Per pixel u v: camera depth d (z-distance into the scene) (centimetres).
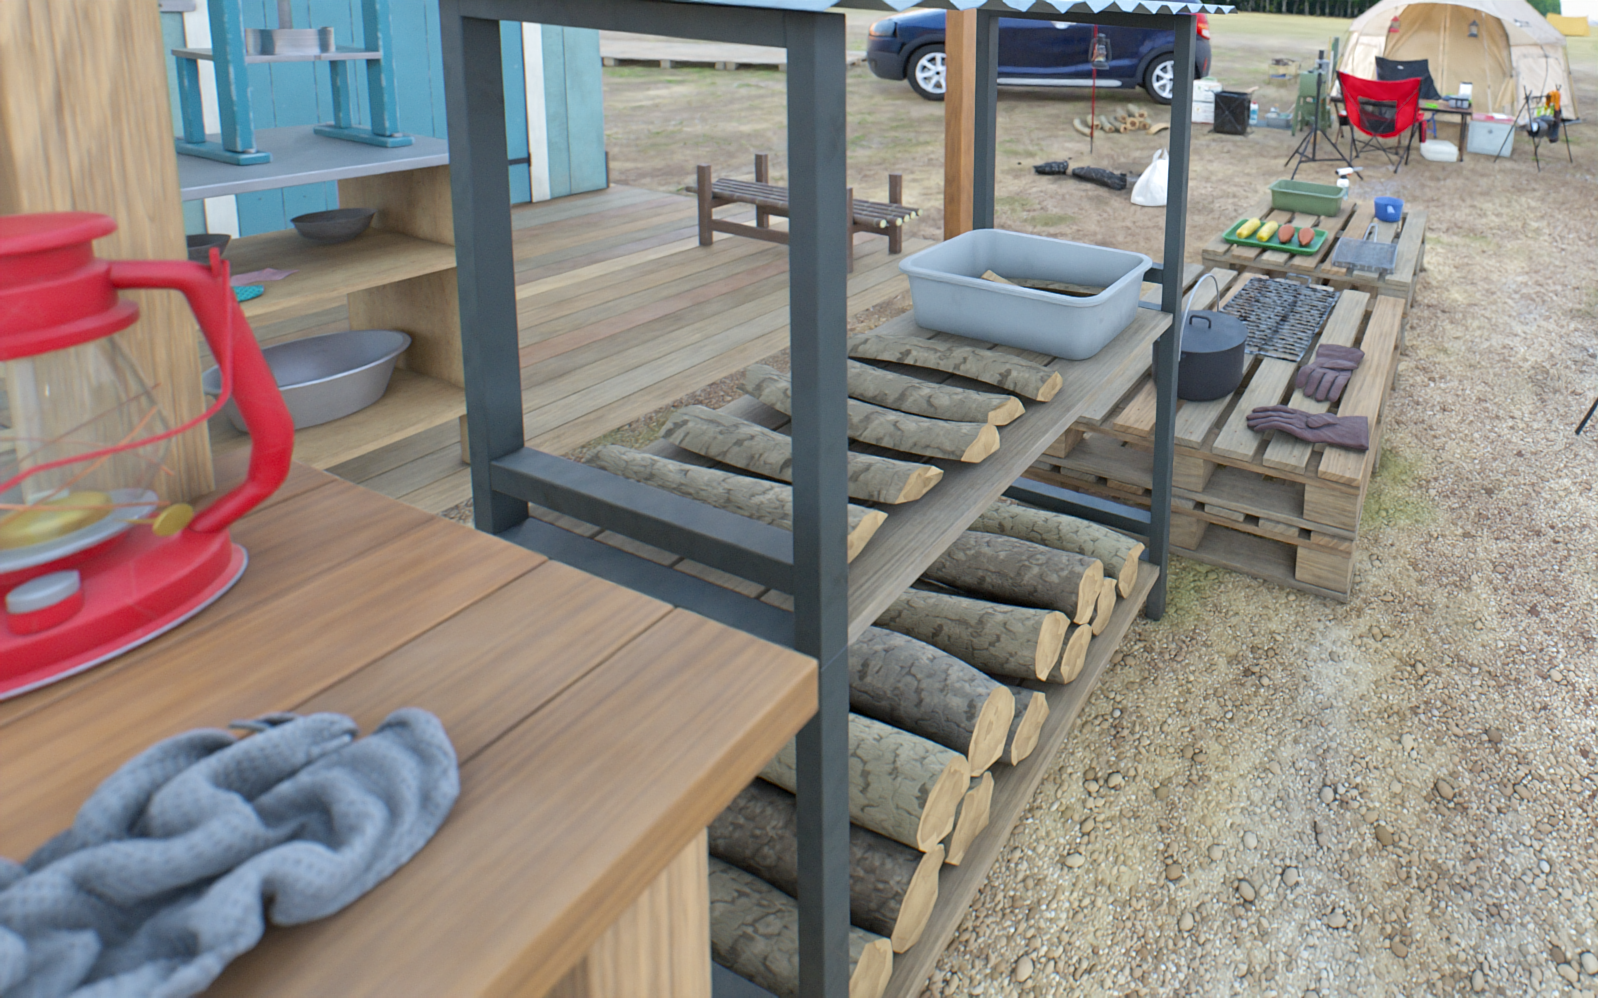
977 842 99.0
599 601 49.8
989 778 101.9
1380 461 209.0
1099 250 142.5
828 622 66.2
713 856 91.4
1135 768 121.9
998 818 102.0
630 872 36.4
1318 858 110.7
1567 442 224.3
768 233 327.9
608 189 413.5
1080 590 122.2
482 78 73.2
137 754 38.7
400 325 193.4
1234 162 583.9
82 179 50.7
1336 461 161.3
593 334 252.1
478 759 39.5
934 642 116.3
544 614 48.6
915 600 120.8
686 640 47.3
